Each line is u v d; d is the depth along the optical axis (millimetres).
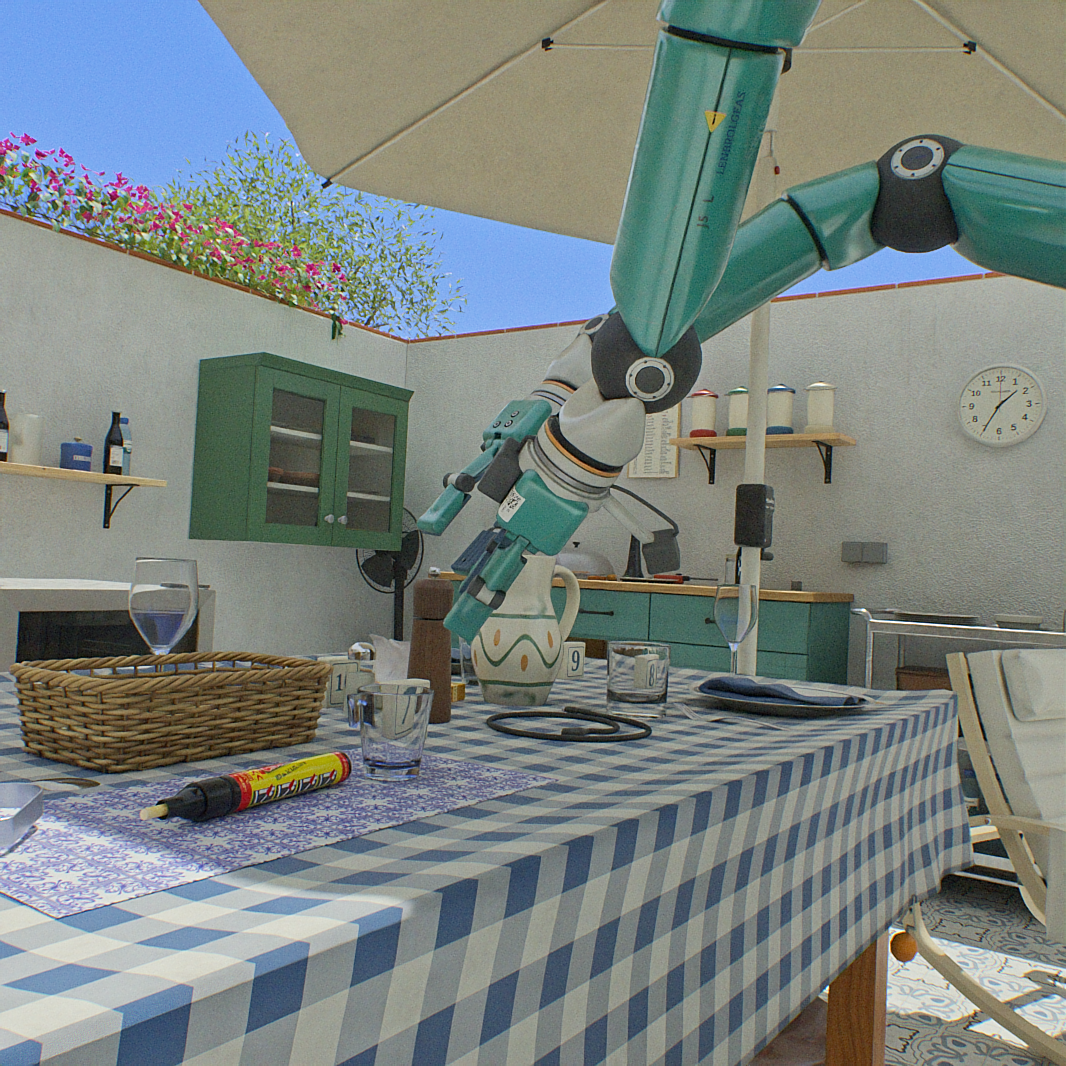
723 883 834
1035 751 2174
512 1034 589
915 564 3513
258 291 4116
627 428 646
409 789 805
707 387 4002
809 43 2485
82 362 3522
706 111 543
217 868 580
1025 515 3325
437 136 2739
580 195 2995
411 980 498
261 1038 418
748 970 890
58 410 3453
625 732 1152
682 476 4041
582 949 646
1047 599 3274
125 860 586
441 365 4792
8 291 3303
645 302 604
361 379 4120
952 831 1508
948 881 3215
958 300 3483
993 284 3422
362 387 4153
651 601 3596
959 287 3484
